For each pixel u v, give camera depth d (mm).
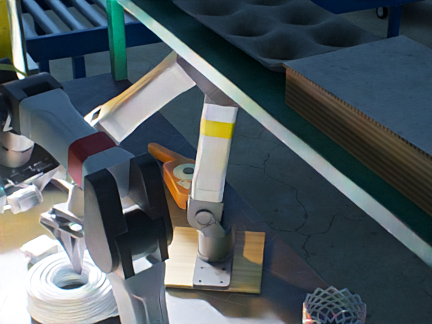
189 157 1905
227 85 1075
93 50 2872
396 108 858
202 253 1523
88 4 3126
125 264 938
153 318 984
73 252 1445
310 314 1397
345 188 860
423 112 849
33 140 1041
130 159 947
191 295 1463
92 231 941
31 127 1030
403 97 882
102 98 2188
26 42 2745
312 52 1077
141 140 1979
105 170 922
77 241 1412
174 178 1744
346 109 881
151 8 1317
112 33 2216
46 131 1008
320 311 1408
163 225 964
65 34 2796
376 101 873
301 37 1119
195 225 1475
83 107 2140
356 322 1313
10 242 1607
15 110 1044
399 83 914
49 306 1360
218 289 1462
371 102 871
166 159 1855
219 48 1165
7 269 1530
